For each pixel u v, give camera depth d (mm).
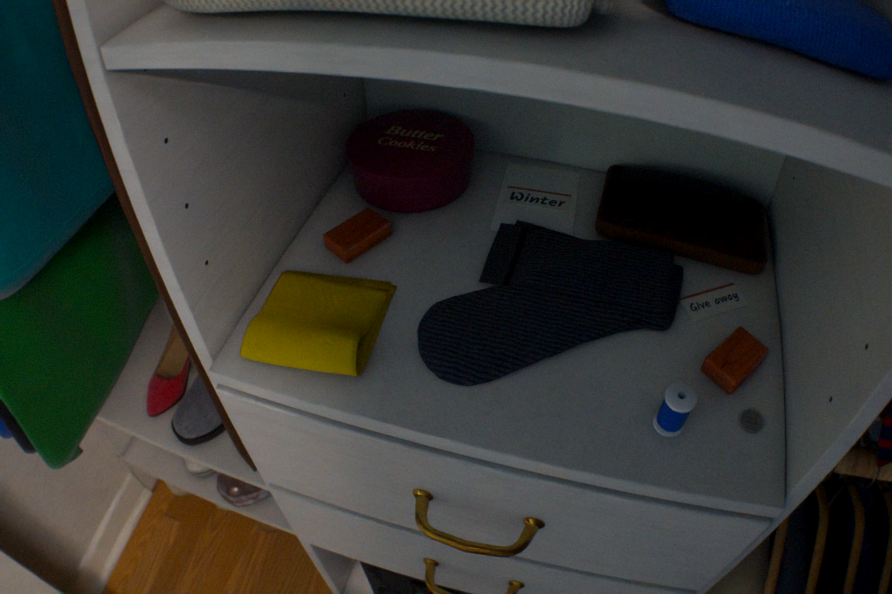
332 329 559
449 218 691
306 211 691
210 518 1305
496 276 618
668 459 483
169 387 1073
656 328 574
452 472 531
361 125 732
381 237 660
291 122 609
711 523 476
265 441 613
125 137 380
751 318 584
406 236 672
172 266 471
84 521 1125
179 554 1237
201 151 474
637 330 578
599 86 266
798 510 686
